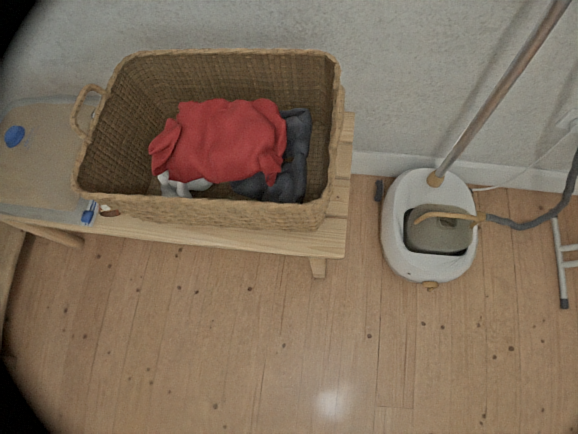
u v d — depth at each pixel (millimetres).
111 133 551
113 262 1058
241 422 879
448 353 943
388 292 1014
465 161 1026
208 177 537
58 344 953
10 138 593
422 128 893
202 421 879
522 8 505
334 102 507
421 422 873
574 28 516
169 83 634
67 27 622
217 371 932
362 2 547
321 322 983
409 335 965
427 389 907
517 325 966
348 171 682
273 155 511
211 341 965
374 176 1165
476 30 569
